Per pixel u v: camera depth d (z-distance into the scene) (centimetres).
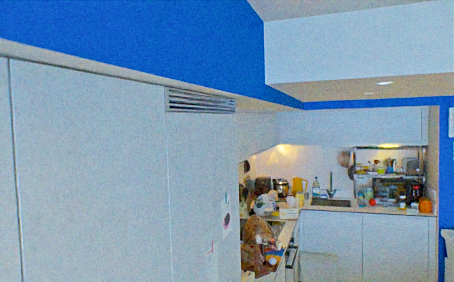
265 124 330.5
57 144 48.1
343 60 148.6
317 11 145.2
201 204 99.3
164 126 78.5
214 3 94.5
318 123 378.2
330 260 332.7
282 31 156.9
